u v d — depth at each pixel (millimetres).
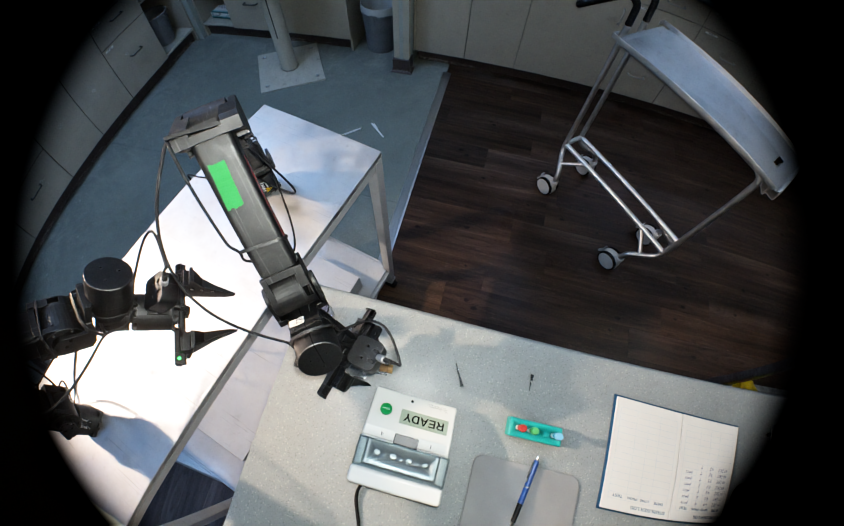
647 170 2026
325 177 818
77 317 399
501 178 1979
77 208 1889
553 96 2272
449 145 2076
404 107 2203
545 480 594
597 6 1710
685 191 1968
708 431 616
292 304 478
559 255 1781
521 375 675
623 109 2243
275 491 585
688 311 1657
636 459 601
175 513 1272
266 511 570
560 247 1800
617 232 1841
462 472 604
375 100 2229
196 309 682
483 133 2119
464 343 700
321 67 2352
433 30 2121
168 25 2273
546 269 1748
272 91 2266
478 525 564
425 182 1962
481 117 2175
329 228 786
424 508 579
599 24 1795
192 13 2350
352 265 1506
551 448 619
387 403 602
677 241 1393
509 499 581
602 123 2179
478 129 2132
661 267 1758
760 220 1897
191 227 760
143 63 2124
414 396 658
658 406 645
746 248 1813
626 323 1633
